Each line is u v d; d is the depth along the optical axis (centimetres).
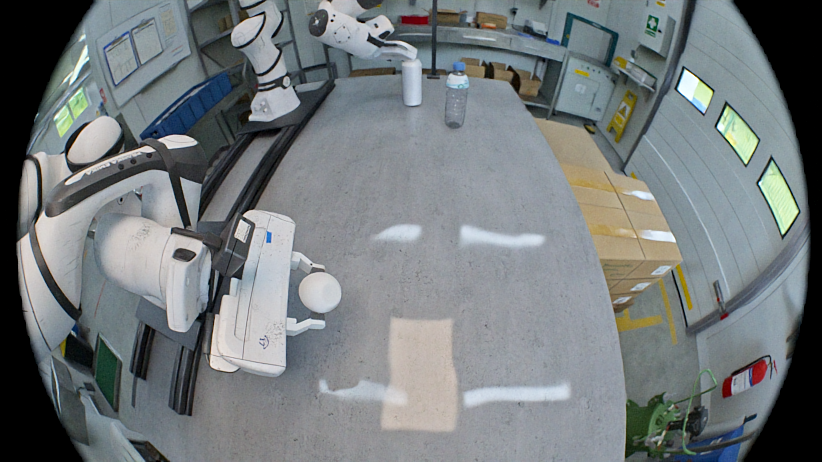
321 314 26.6
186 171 20.3
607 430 24.8
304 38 226.7
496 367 34.4
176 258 14.3
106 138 11.8
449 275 43.9
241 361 17.7
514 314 39.3
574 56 177.4
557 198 54.6
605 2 133.8
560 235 48.3
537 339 36.4
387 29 46.3
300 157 65.5
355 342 37.3
